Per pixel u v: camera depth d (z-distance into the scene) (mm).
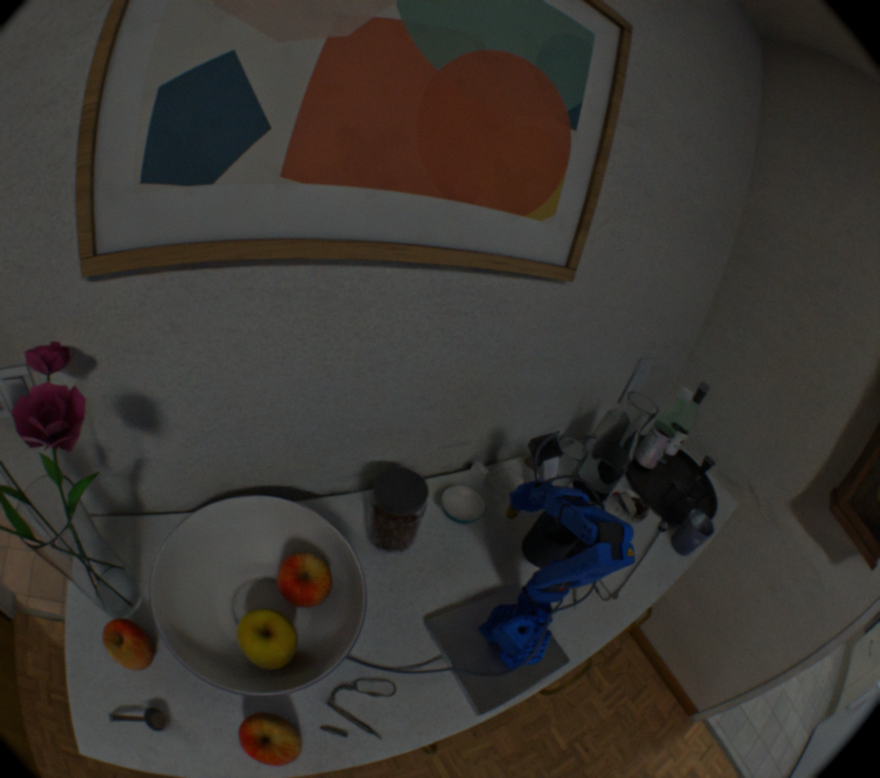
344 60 245
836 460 457
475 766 646
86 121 149
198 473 478
